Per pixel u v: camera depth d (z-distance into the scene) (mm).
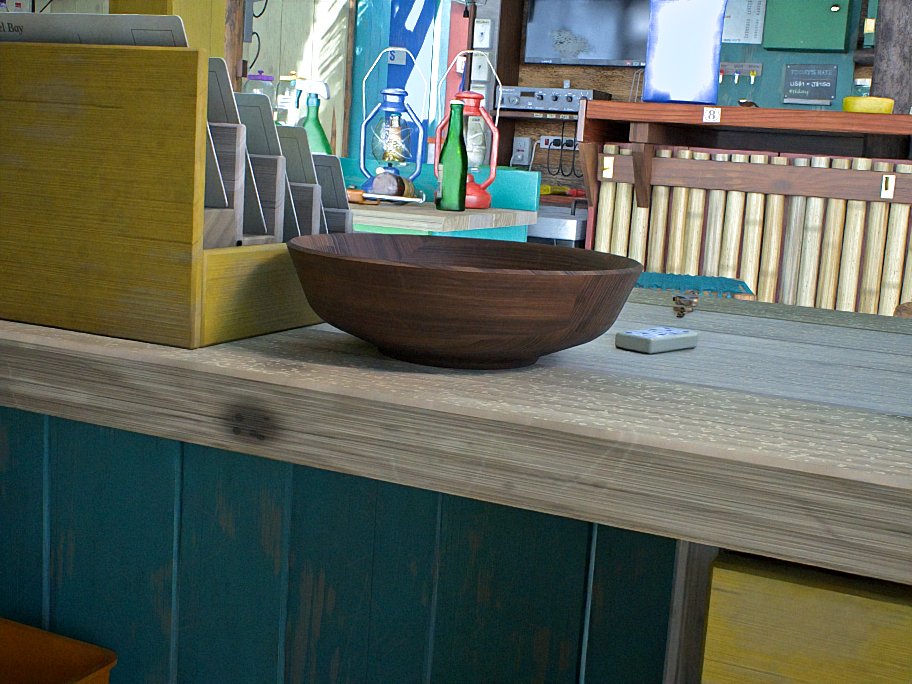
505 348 566
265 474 934
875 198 2555
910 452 479
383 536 894
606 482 483
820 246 2661
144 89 590
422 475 519
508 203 2726
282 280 665
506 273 538
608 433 482
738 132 2922
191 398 567
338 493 906
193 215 587
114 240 609
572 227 2838
